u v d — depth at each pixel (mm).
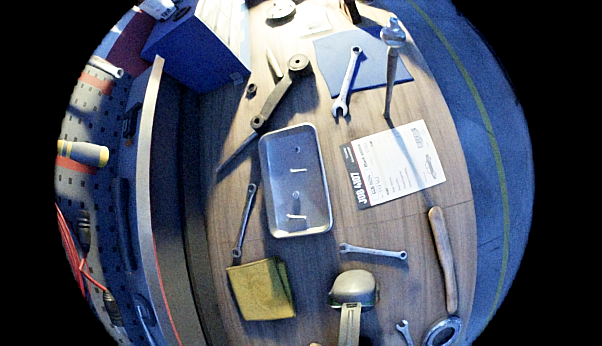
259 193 539
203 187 596
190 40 409
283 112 549
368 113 482
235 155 567
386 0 1428
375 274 432
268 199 496
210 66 529
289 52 573
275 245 509
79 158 201
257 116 525
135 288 281
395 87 468
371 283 355
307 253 484
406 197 434
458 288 359
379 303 418
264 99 573
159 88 506
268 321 488
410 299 396
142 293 274
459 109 1169
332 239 472
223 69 556
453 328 325
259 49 610
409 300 397
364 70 496
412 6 1337
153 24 438
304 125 487
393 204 441
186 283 488
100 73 260
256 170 550
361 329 418
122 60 351
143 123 302
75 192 218
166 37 367
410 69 460
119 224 269
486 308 858
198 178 595
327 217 468
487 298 887
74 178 218
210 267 558
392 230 435
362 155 474
